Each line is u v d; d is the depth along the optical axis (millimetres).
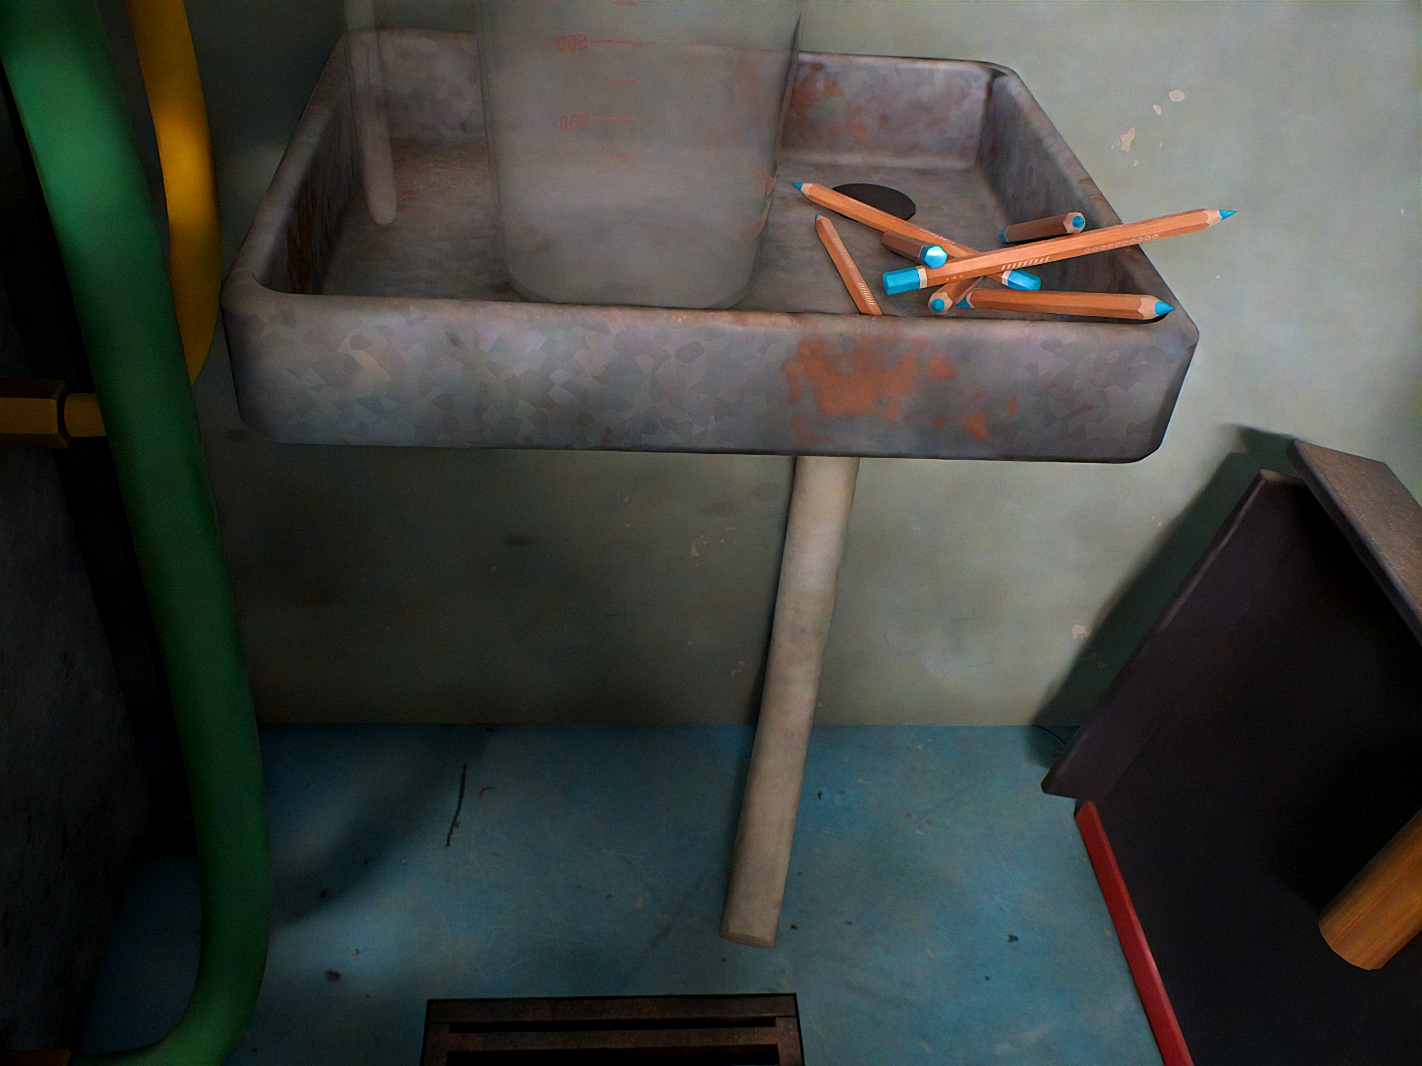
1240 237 670
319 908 737
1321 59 614
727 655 832
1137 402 412
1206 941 689
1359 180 654
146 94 587
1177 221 442
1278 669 678
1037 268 523
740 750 855
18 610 554
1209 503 780
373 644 806
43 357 666
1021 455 423
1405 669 596
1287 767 657
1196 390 728
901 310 496
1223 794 700
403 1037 681
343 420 396
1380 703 607
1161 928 727
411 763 824
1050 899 781
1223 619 715
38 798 578
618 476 738
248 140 603
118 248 337
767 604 807
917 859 796
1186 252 673
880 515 769
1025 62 605
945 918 765
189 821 766
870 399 405
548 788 817
